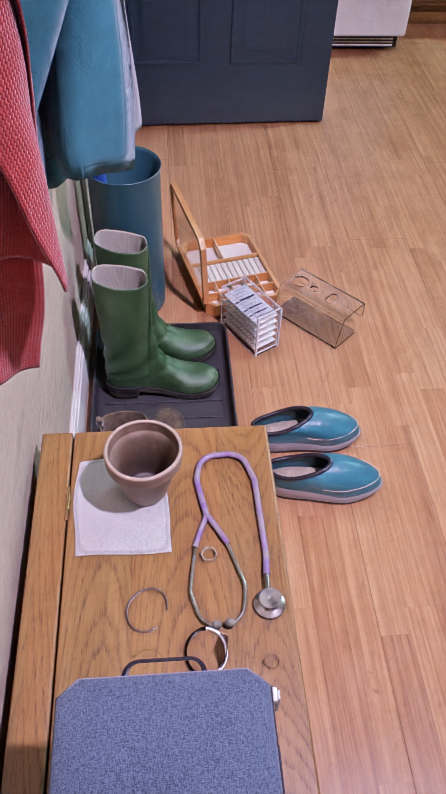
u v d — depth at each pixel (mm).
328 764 1269
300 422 1673
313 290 2154
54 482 1104
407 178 2601
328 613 1461
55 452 1143
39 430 1235
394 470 1711
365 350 1986
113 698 680
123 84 898
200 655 929
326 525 1602
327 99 3004
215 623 946
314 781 833
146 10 2474
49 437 1163
